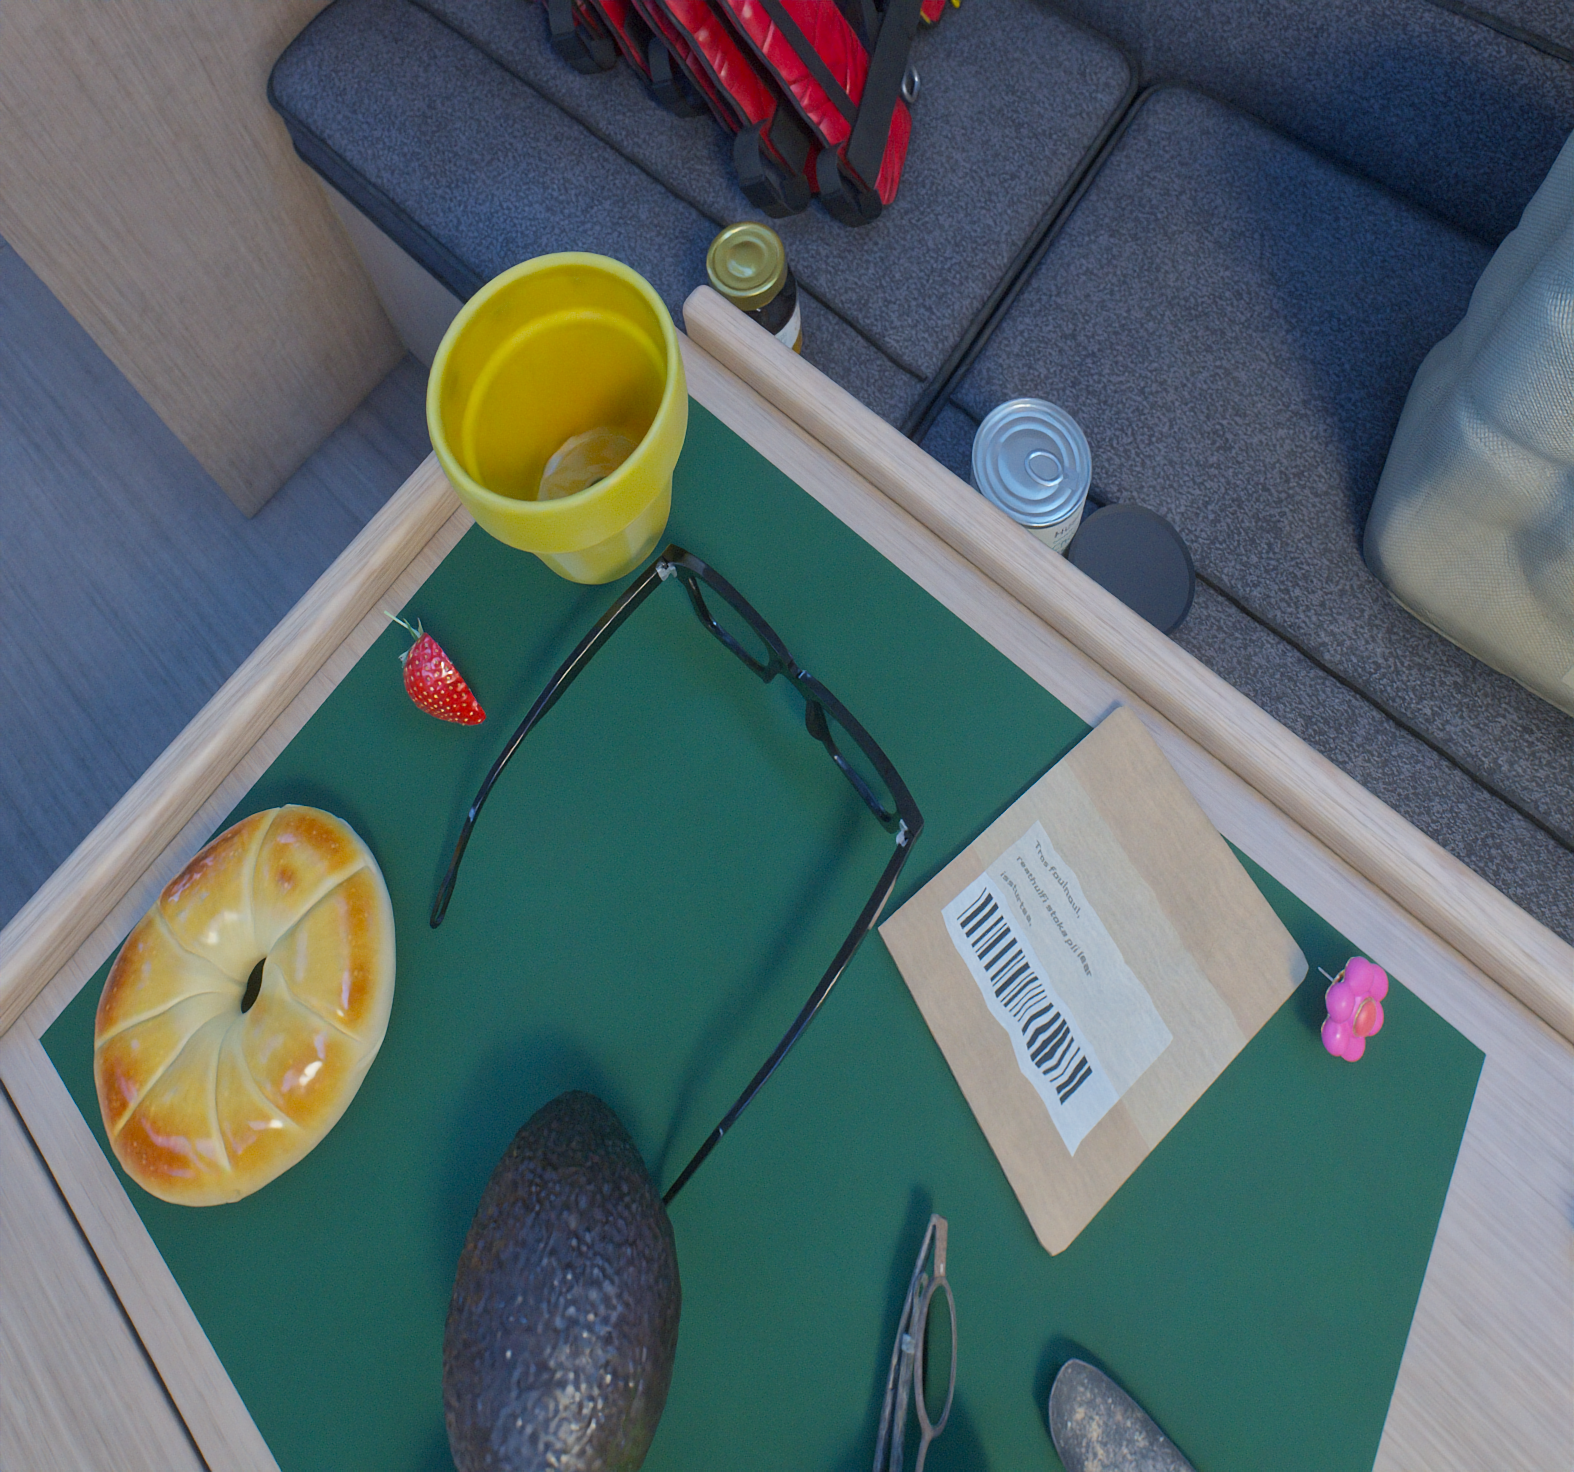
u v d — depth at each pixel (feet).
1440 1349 1.138
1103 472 2.613
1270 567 2.460
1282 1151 1.224
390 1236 1.226
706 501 1.676
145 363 3.689
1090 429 2.672
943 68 3.311
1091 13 3.481
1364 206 2.994
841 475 1.693
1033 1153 1.219
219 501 4.403
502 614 1.598
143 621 4.152
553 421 1.671
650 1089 1.285
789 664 1.408
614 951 1.362
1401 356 2.719
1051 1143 1.224
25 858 3.730
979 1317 1.164
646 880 1.403
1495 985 1.300
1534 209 2.095
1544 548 2.070
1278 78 3.160
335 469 4.452
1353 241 2.923
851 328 2.889
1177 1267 1.177
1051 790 1.423
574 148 3.233
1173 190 3.043
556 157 3.212
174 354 3.769
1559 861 2.137
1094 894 1.357
